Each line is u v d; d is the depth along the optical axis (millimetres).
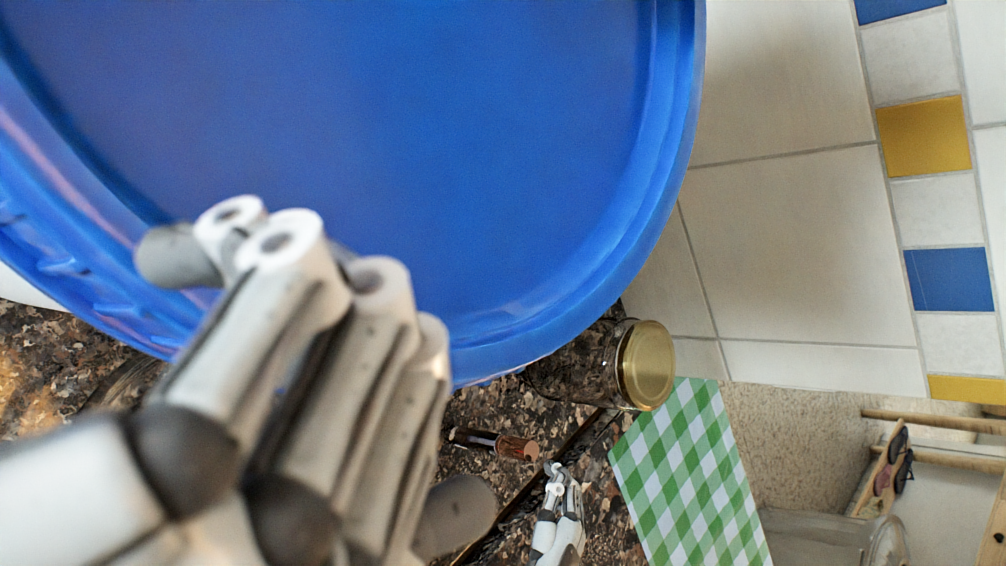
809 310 737
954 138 579
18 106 142
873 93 601
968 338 649
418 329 94
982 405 5390
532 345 240
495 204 251
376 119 217
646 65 313
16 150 142
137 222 157
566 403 821
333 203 207
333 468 73
